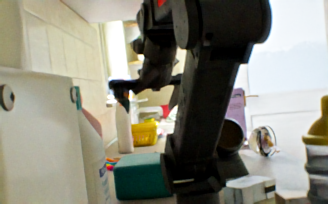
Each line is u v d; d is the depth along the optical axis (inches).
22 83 4.84
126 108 31.33
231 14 15.56
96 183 18.87
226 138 37.65
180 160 22.35
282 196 26.25
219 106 19.42
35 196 4.87
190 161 22.35
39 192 5.01
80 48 56.45
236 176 37.48
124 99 29.71
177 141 22.17
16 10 5.87
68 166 6.41
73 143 6.86
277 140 136.47
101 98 68.44
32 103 5.10
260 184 29.49
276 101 135.64
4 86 4.21
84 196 7.22
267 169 39.82
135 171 32.41
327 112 18.20
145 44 27.89
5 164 4.14
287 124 136.12
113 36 113.90
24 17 35.50
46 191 5.27
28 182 4.69
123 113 59.07
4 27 5.39
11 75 4.55
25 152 4.70
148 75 28.78
